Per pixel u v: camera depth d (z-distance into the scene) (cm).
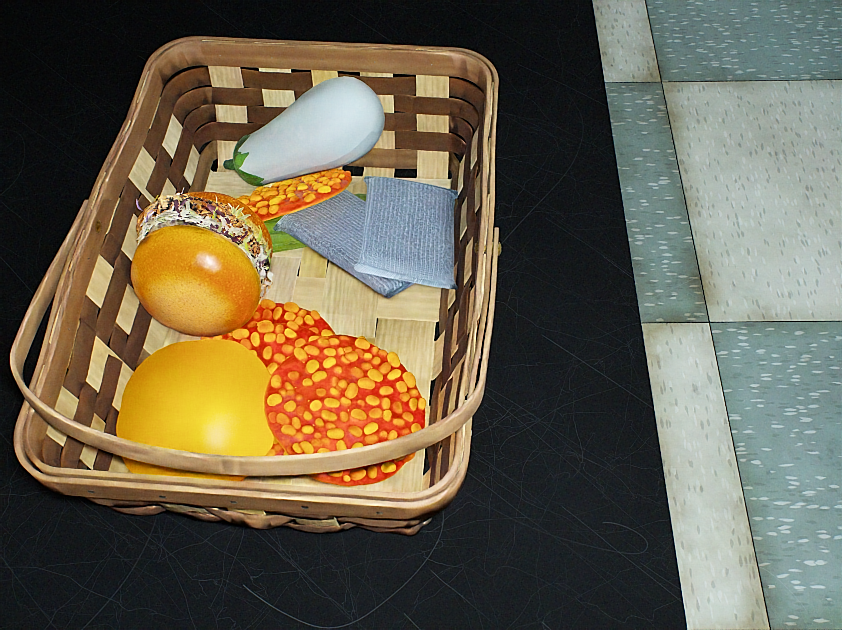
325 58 87.4
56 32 108.7
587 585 72.1
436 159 94.2
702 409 80.1
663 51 104.8
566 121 99.3
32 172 96.7
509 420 80.0
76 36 108.3
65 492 64.8
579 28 107.4
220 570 73.3
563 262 89.1
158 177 86.0
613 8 109.0
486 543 74.1
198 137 93.7
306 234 82.4
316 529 69.5
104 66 105.4
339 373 78.1
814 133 97.5
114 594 72.4
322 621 71.0
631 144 97.1
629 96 101.0
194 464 61.6
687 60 103.9
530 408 80.6
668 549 73.5
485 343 67.0
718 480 76.5
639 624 70.4
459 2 110.3
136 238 82.8
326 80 86.9
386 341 83.8
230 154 95.8
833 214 91.5
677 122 98.7
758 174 94.5
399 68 87.5
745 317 85.1
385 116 92.0
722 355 83.0
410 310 85.8
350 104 84.6
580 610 71.0
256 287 78.2
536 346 84.0
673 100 100.5
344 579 72.7
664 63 103.7
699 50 104.8
